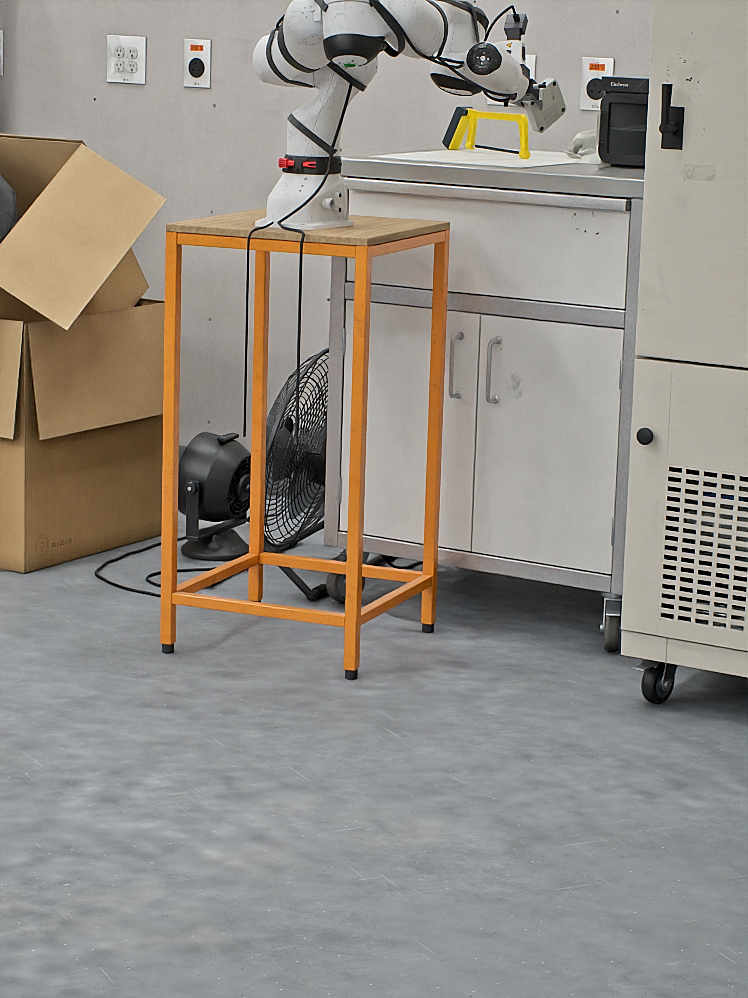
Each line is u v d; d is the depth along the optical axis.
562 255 5.286
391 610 5.693
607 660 5.324
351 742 4.689
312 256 6.755
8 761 4.512
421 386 5.521
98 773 4.459
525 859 4.087
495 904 3.881
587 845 4.163
